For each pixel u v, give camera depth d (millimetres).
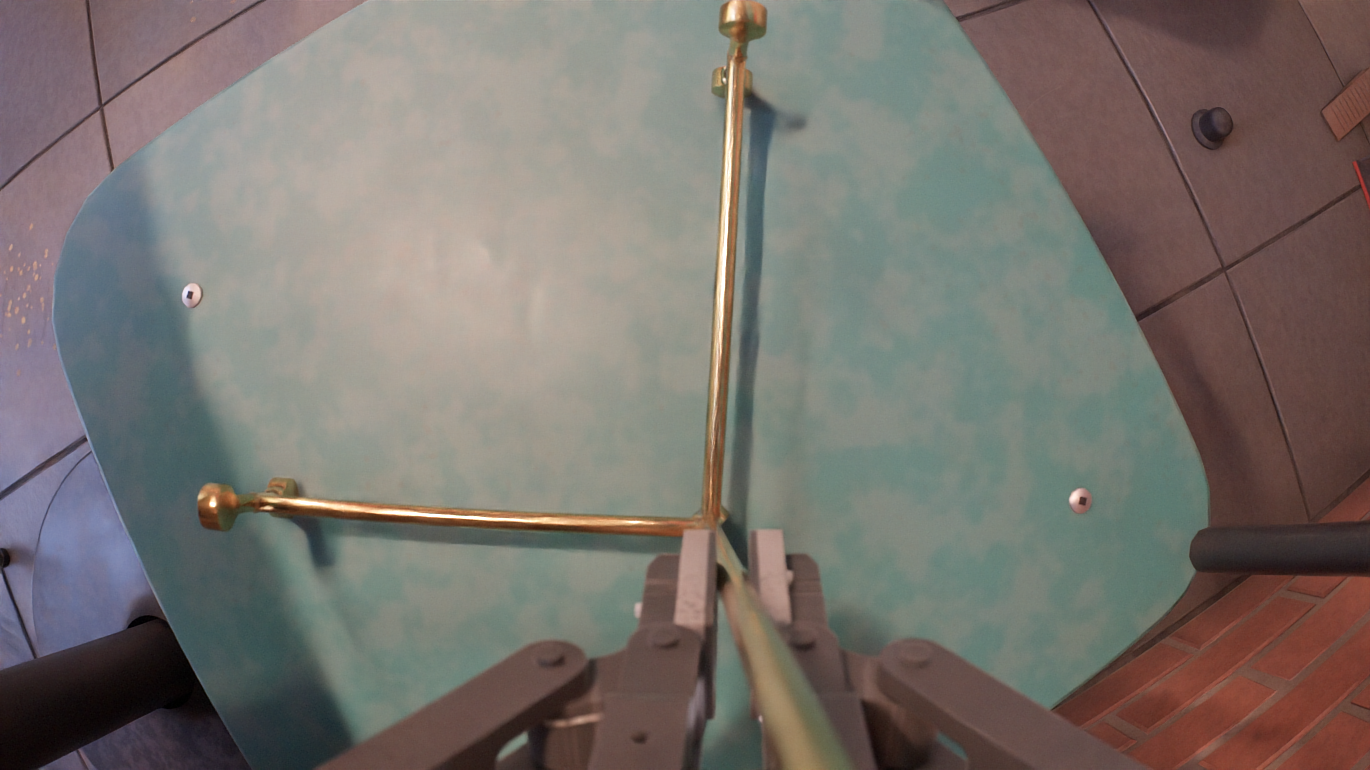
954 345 328
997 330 329
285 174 326
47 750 450
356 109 329
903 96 334
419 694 315
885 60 335
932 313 329
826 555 322
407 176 327
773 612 157
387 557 318
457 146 329
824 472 324
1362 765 399
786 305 328
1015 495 325
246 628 314
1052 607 323
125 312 321
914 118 334
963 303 330
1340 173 817
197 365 320
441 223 327
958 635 321
